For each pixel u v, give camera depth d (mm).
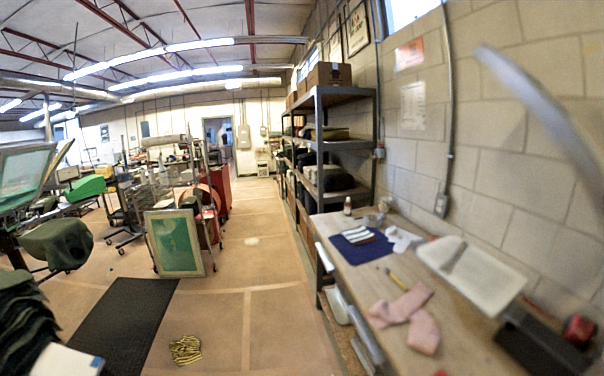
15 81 1021
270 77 4810
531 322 222
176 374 783
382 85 1272
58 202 1822
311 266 2020
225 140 10958
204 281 1753
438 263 508
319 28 2305
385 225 1098
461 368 269
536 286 345
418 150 1017
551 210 334
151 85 5048
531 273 376
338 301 1266
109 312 1101
